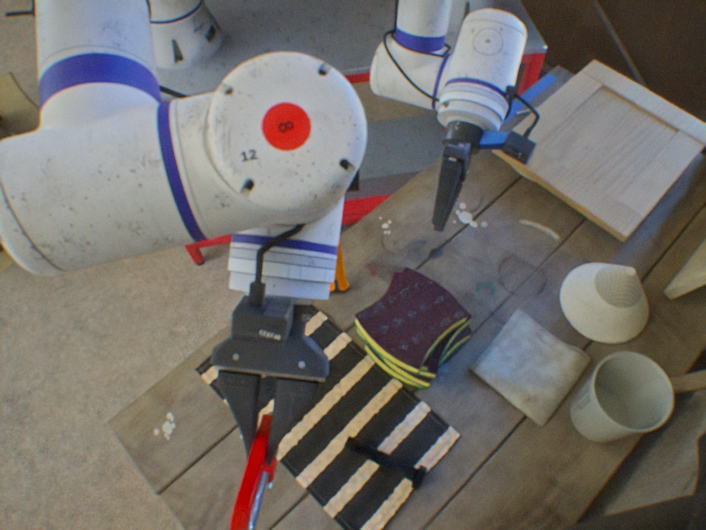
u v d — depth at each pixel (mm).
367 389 795
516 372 802
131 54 357
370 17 1298
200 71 1207
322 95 312
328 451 751
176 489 729
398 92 904
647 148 956
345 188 343
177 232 340
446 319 718
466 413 779
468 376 808
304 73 310
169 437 766
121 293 1750
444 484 728
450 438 757
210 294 1743
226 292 1746
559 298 872
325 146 312
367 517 704
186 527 704
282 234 405
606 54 1507
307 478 732
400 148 1721
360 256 920
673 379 729
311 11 1316
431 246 928
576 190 897
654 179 908
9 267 1810
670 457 658
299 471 737
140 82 356
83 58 337
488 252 920
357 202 1737
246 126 306
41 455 1479
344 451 750
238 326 387
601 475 729
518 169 942
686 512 290
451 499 748
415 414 775
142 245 342
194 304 1725
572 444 752
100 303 1732
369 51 1230
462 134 741
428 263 911
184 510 715
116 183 312
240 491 418
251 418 478
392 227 949
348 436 745
